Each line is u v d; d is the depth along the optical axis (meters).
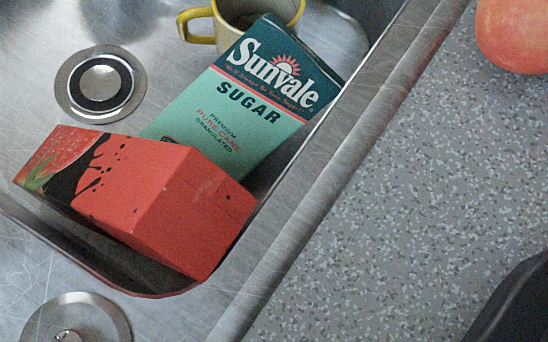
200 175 0.422
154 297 0.428
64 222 0.619
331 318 0.423
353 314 0.424
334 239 0.441
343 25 0.693
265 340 0.418
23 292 0.428
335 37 0.688
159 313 0.423
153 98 0.664
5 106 0.663
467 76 0.484
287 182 0.453
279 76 0.548
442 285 0.430
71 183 0.501
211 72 0.557
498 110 0.474
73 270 0.433
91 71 0.672
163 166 0.423
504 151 0.463
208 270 0.430
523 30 0.421
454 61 0.488
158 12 0.700
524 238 0.440
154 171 0.426
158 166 0.429
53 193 0.511
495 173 0.457
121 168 0.463
